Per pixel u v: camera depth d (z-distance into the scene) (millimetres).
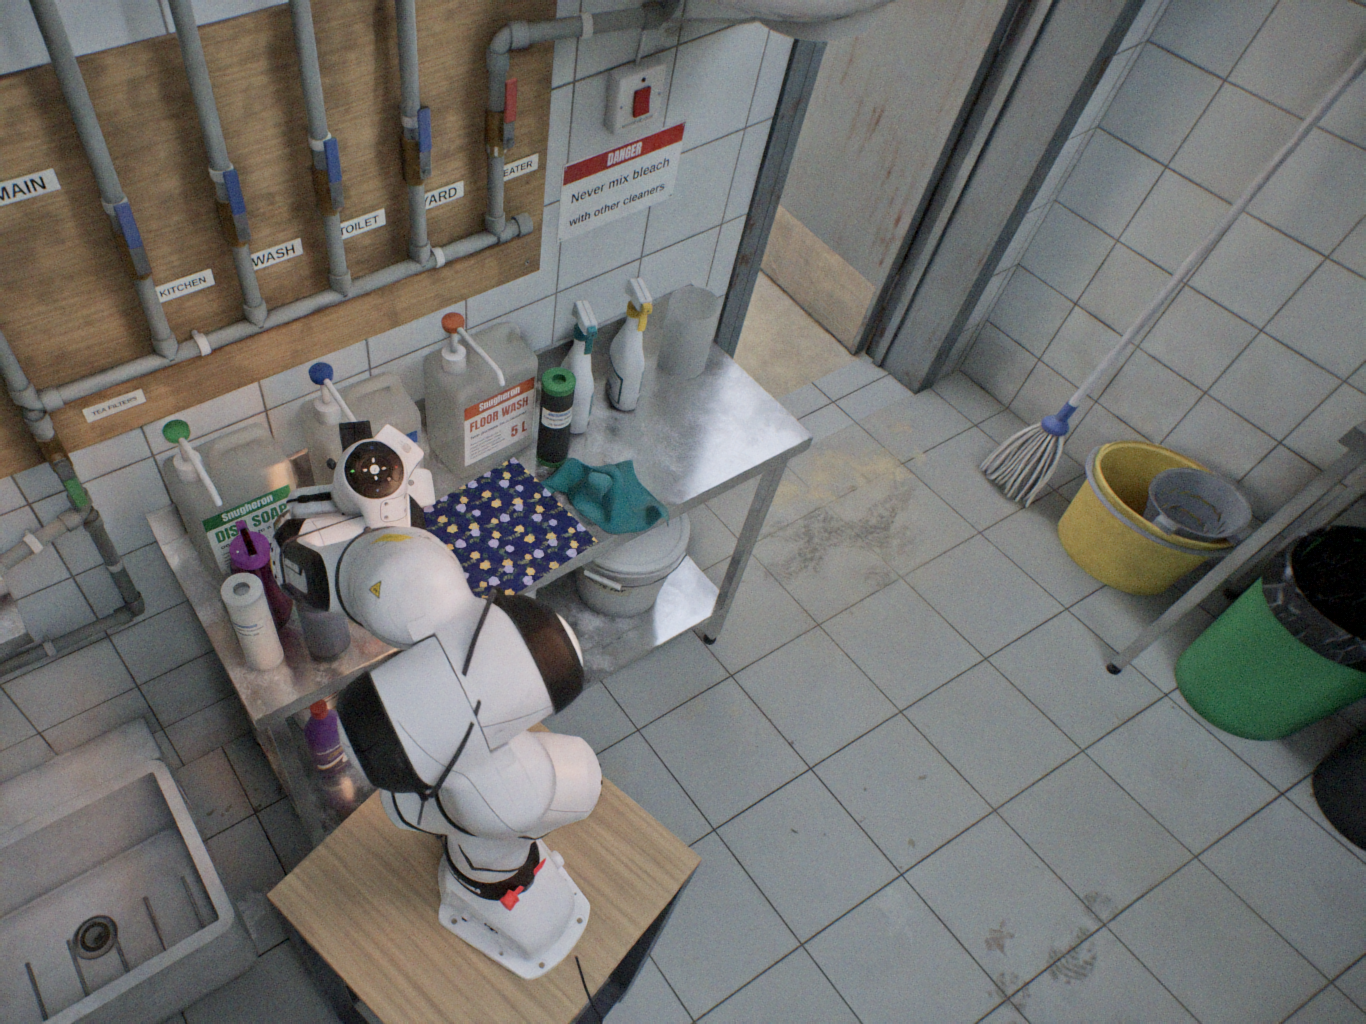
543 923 1331
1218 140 2360
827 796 2407
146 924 2183
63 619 1821
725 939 2216
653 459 1933
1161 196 2507
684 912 2246
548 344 1996
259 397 1681
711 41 1659
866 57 2758
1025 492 2881
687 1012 2132
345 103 1367
